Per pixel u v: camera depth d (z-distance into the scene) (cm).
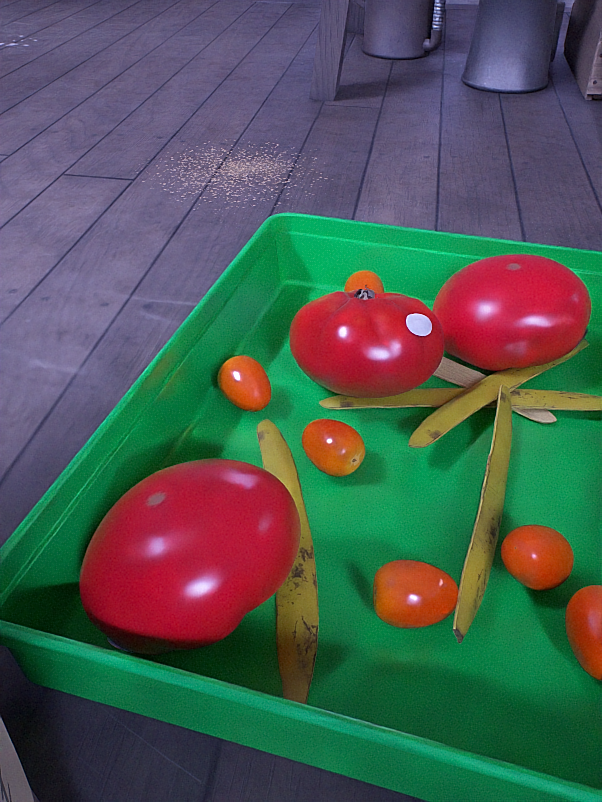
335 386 47.2
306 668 34.5
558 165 88.4
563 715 33.2
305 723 27.6
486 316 49.6
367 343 45.0
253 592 32.4
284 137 95.7
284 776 31.2
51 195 79.9
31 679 33.5
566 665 35.2
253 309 58.3
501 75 111.0
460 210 77.8
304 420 49.5
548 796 25.8
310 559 39.6
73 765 31.5
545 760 31.6
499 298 49.6
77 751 32.0
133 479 42.4
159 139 94.6
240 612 32.5
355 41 138.8
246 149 92.0
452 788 28.4
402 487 44.5
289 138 95.5
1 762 17.2
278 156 90.2
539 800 26.1
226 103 107.2
